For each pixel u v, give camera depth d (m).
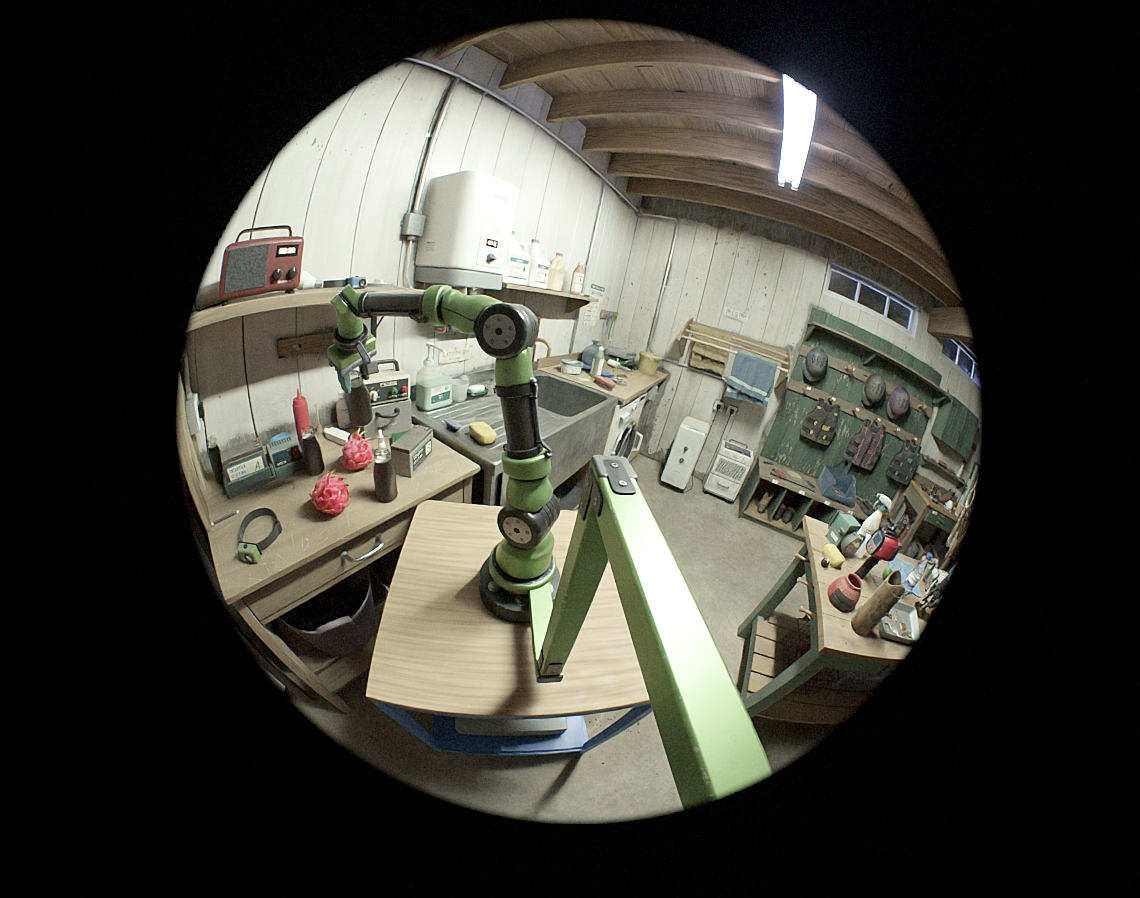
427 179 0.891
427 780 0.470
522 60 0.740
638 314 2.838
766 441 2.538
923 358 1.586
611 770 0.680
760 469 2.325
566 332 2.251
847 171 0.850
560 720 0.731
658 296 2.700
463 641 0.462
